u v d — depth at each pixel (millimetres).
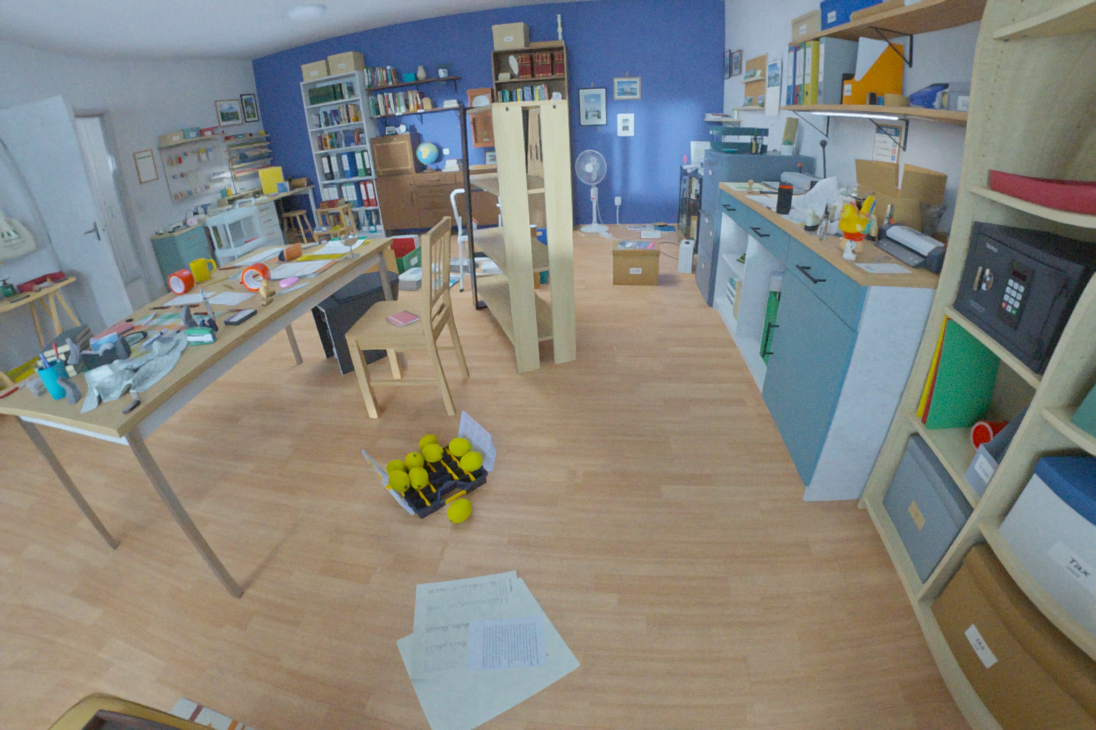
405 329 1885
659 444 1799
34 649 951
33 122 2178
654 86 4543
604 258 4129
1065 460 639
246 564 1320
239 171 4827
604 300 3209
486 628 1143
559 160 1960
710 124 4645
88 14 2070
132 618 1063
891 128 1634
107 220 4498
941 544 961
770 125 3135
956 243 932
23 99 2362
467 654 1075
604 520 1471
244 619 1133
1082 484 585
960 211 893
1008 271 759
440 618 1173
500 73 4667
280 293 1534
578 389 2201
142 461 921
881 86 1493
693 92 4513
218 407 2201
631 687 974
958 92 927
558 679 1007
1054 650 592
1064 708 589
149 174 3624
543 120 1858
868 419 1265
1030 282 690
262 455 1841
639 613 1159
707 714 886
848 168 2088
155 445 1898
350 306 2341
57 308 2759
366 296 2389
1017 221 863
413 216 5223
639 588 1230
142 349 1192
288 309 1455
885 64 1445
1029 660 628
